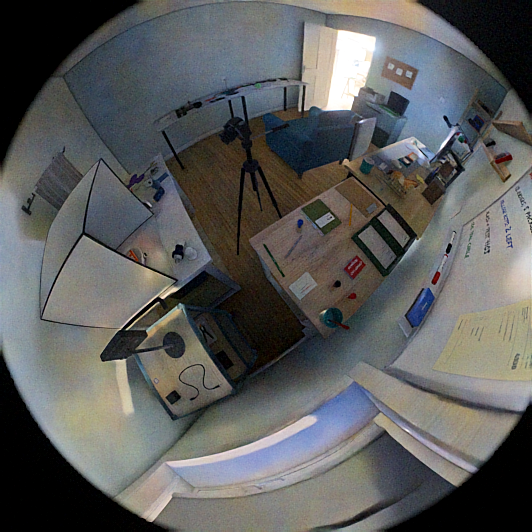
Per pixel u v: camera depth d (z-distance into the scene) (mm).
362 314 775
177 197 840
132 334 319
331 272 697
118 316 507
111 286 383
